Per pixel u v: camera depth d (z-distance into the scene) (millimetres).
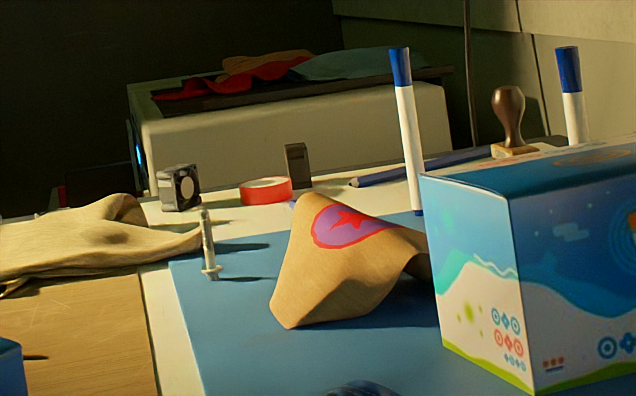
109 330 767
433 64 1821
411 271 731
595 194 564
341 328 694
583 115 812
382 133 1398
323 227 746
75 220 1046
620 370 565
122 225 997
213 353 681
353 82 1484
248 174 1388
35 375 698
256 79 1664
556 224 558
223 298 793
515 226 553
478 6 1531
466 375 593
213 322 742
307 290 711
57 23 2428
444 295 630
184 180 1133
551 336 556
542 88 1383
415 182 947
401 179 1132
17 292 902
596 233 564
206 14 2448
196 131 1384
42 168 2429
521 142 1125
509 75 1488
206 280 845
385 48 1698
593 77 1235
